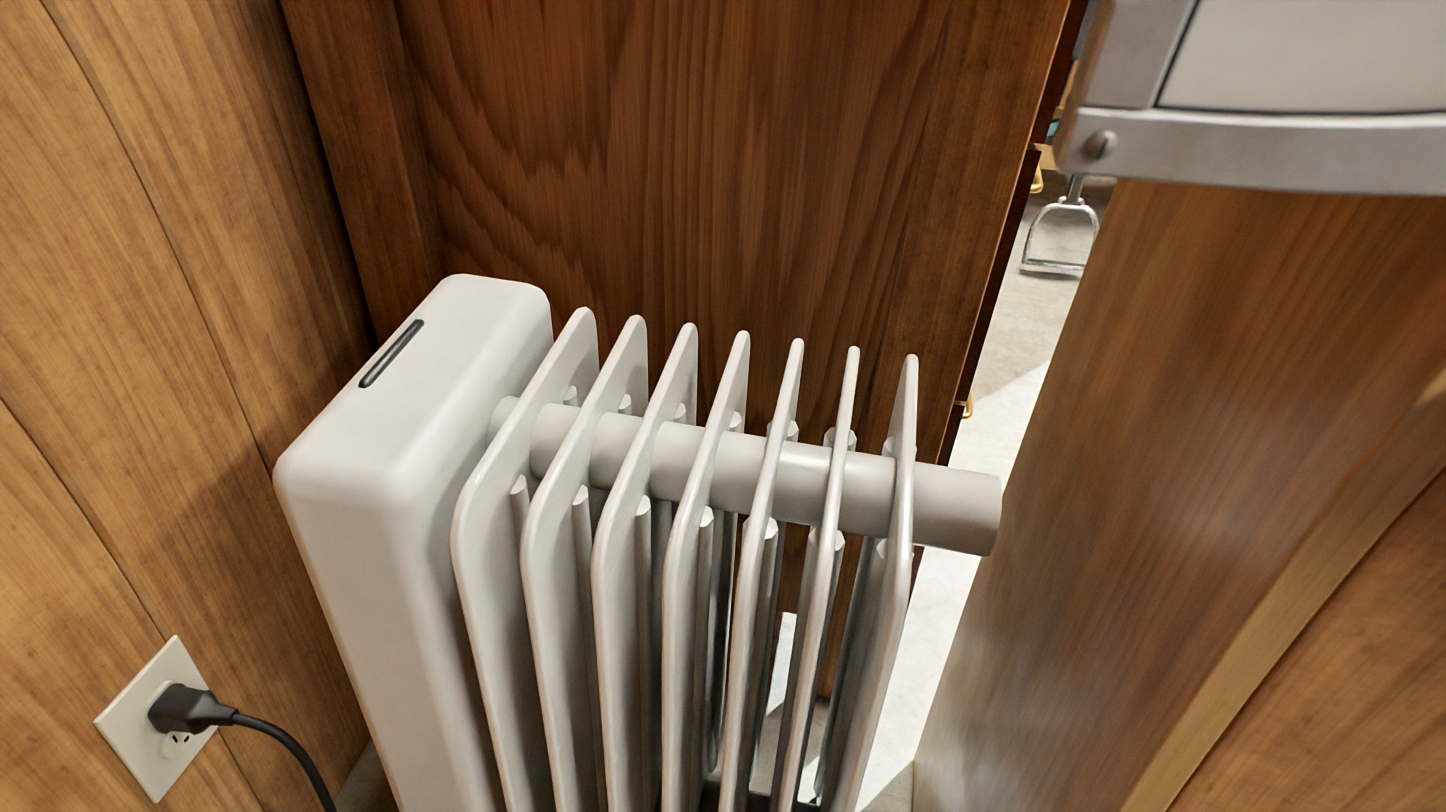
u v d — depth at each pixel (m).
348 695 0.944
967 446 1.452
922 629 1.158
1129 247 0.510
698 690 0.621
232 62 0.643
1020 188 0.671
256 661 0.778
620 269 0.785
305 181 0.736
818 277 0.749
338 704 0.927
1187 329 0.405
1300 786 0.365
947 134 0.615
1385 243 0.276
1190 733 0.360
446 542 0.519
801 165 0.689
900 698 1.077
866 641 0.546
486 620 0.525
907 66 0.629
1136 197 0.514
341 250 0.798
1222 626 0.330
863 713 0.507
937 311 0.704
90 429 0.574
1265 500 0.313
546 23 0.662
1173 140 0.204
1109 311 0.527
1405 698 0.323
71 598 0.585
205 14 0.616
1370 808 0.363
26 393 0.532
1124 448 0.462
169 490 0.644
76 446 0.567
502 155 0.738
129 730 0.648
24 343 0.527
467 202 0.774
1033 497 0.635
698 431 0.548
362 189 0.743
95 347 0.567
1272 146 0.201
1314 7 0.188
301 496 0.473
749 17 0.630
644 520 0.523
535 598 0.484
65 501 0.567
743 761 0.666
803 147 0.680
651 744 0.691
